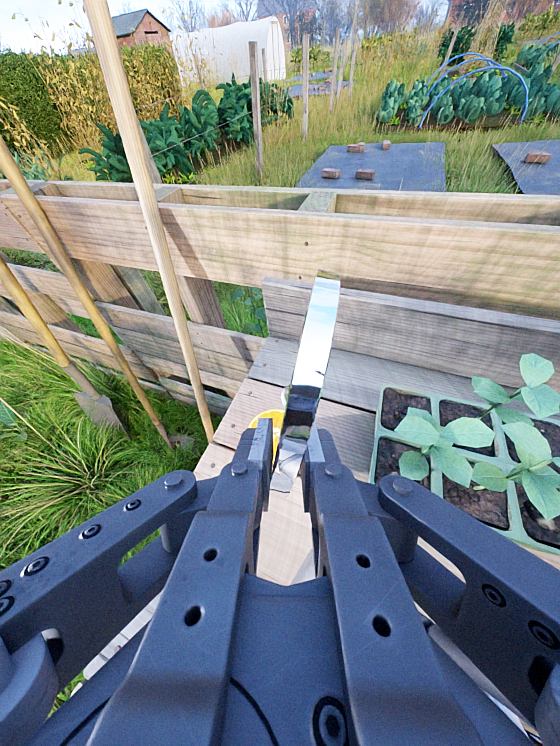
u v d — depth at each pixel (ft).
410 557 0.212
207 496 0.229
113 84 0.979
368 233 1.033
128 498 0.206
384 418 0.929
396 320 1.058
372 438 1.039
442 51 29.098
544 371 0.633
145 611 0.769
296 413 0.250
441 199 1.126
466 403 0.924
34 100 15.638
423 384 1.179
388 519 0.205
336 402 1.190
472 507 0.733
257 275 1.424
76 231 1.699
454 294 1.101
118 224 1.507
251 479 0.228
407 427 0.574
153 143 9.344
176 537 0.217
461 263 0.995
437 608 0.180
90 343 3.457
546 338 0.884
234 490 0.214
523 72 21.433
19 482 3.698
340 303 1.097
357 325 1.160
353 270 1.186
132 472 3.480
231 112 13.971
